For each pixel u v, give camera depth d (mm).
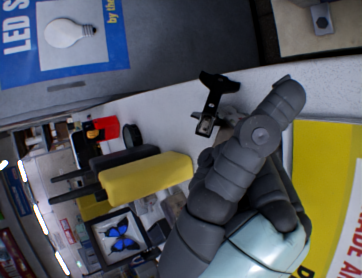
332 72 102
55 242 7034
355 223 99
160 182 239
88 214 5208
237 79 170
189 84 231
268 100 75
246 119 74
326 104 111
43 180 6677
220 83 166
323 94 111
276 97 73
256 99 159
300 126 125
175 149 296
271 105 73
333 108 107
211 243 74
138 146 359
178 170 251
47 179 6760
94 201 5238
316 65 109
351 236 102
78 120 1668
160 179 239
